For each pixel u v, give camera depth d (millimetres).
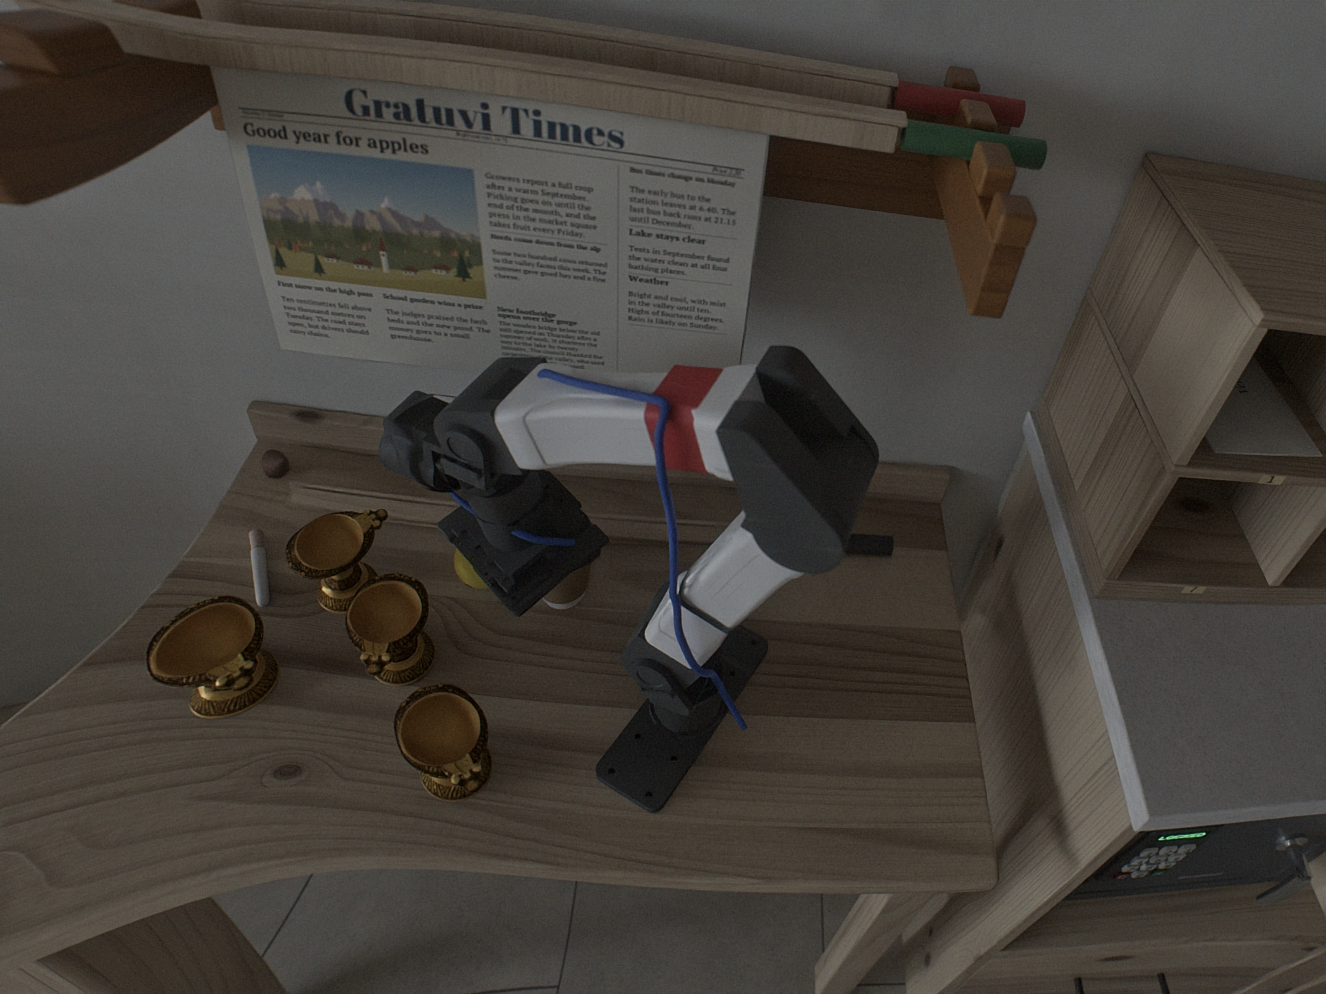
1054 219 819
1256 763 659
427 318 667
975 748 799
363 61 527
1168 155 783
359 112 556
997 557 1053
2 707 1243
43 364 856
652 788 703
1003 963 951
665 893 1242
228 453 955
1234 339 602
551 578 703
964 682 855
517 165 590
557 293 659
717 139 586
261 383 890
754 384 538
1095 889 958
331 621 765
